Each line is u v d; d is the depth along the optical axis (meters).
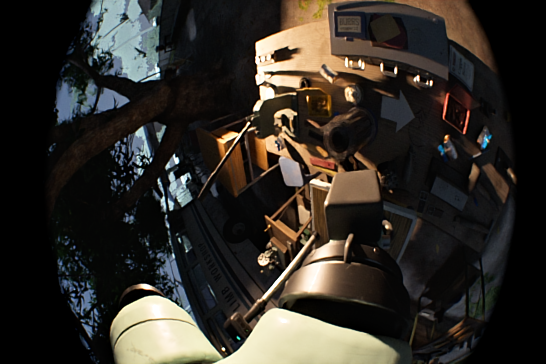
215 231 4.076
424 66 0.164
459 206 0.184
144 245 3.925
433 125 0.264
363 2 0.195
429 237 0.864
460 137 0.176
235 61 2.061
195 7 2.232
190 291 2.577
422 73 0.199
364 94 0.432
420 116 0.296
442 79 0.138
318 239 0.712
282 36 0.552
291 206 2.484
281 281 0.541
